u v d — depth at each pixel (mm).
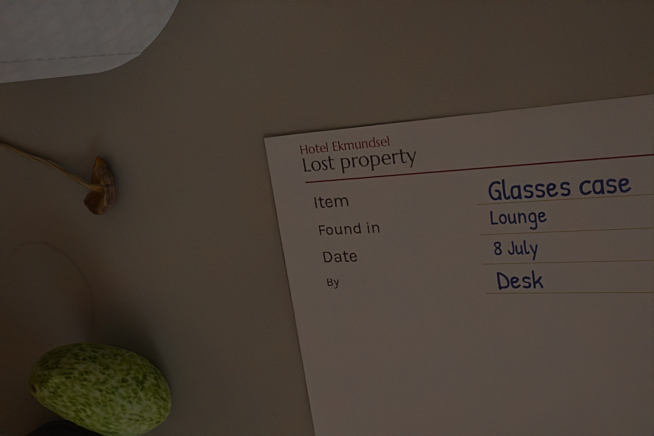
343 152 253
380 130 246
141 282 308
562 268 234
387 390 273
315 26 246
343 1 240
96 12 228
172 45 270
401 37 235
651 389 233
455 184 241
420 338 261
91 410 283
